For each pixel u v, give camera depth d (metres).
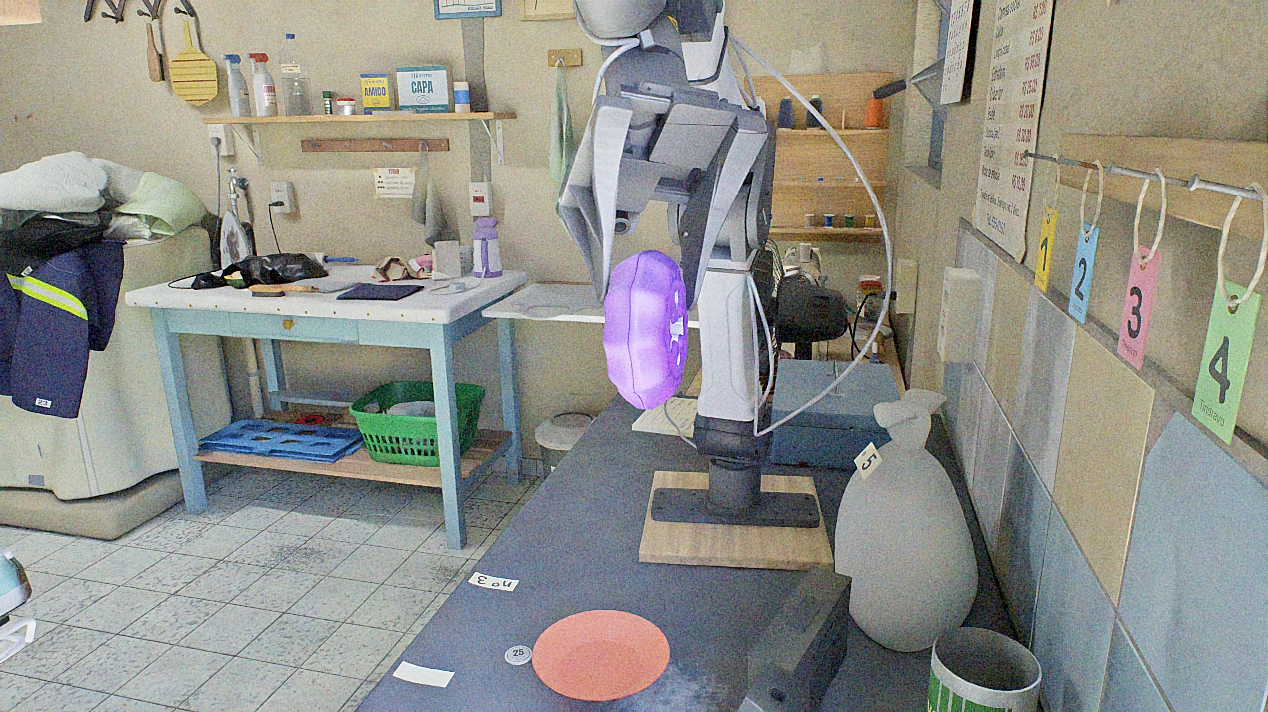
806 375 1.229
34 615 2.259
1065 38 0.699
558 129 2.642
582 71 2.651
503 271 2.855
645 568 0.855
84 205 2.633
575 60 2.627
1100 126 0.593
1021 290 0.778
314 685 1.957
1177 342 0.441
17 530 2.745
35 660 2.066
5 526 2.775
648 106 0.466
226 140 3.036
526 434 3.082
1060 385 0.630
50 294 2.429
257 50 2.939
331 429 2.922
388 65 2.823
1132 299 0.420
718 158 0.490
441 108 2.707
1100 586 0.520
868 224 2.487
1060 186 0.686
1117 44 0.567
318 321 2.494
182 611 2.268
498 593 0.813
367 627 2.182
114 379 2.701
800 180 2.543
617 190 0.472
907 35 2.371
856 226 2.539
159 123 3.137
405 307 2.327
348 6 2.801
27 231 2.448
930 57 2.211
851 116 2.456
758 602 0.791
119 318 2.720
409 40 2.777
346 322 2.468
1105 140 0.523
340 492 2.997
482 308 2.664
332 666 2.026
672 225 0.765
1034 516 0.685
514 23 2.667
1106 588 0.508
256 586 2.386
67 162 2.700
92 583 2.415
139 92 3.122
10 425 2.708
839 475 1.073
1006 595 0.773
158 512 2.820
